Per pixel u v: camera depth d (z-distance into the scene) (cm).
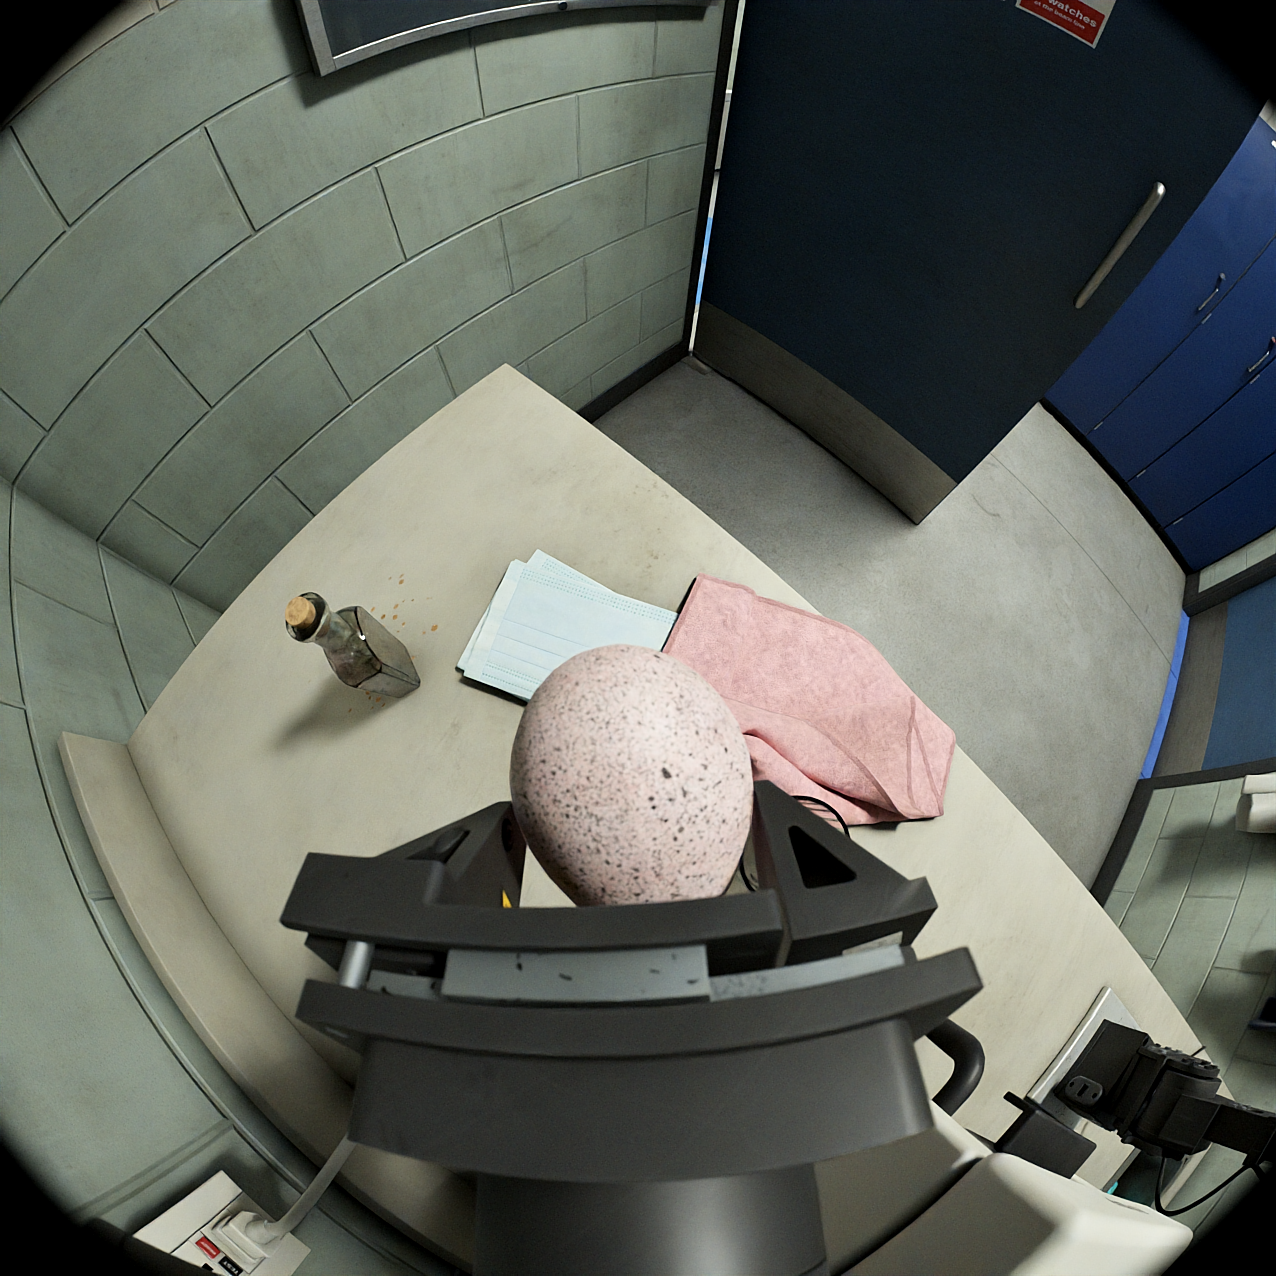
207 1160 10.9
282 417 69.2
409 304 73.3
